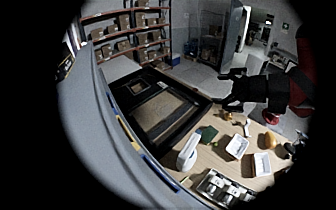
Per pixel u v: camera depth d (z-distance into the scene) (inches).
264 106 33.74
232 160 14.34
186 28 125.20
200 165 14.02
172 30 109.74
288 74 6.26
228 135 18.76
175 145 17.07
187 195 5.07
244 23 144.95
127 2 57.76
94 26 47.92
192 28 133.93
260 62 64.99
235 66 128.24
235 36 98.63
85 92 2.75
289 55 73.37
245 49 214.01
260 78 8.19
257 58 66.47
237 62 140.56
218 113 23.64
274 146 13.57
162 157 14.93
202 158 15.09
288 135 45.23
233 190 8.53
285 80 6.17
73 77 3.58
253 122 20.97
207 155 15.54
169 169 13.25
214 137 17.77
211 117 22.69
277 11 61.72
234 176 11.82
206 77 102.13
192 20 126.11
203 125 20.94
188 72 108.79
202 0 110.49
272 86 6.97
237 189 8.55
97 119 1.99
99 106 2.36
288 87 5.85
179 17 107.45
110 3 48.11
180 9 102.13
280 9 58.59
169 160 14.59
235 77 11.06
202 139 17.11
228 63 115.85
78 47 10.03
